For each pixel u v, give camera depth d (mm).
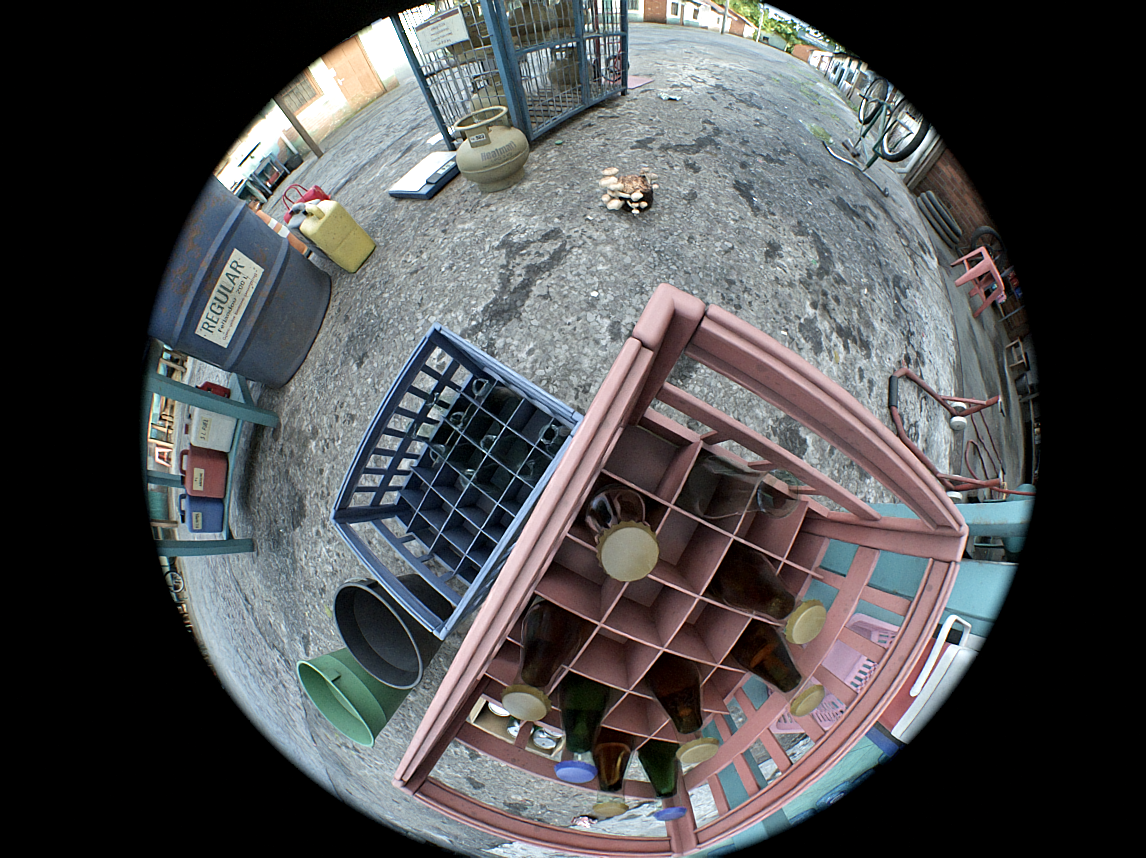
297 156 1468
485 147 612
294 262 566
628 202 706
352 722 289
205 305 233
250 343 480
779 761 87
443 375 509
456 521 565
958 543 71
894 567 172
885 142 429
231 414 470
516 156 682
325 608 580
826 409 107
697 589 238
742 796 91
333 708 287
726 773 146
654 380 185
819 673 140
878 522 172
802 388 100
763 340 99
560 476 94
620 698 211
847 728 63
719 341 115
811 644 176
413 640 369
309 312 692
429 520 524
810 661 161
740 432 198
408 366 407
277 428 709
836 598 186
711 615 286
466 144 613
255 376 589
